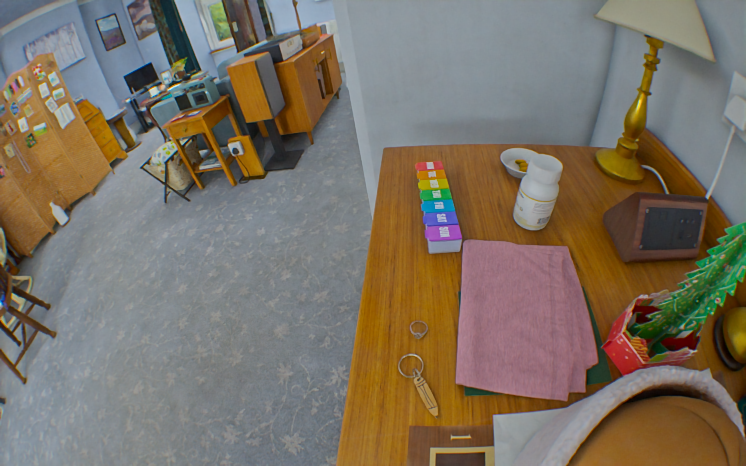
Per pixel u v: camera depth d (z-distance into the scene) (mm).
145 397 927
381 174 511
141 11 3060
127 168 2800
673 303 166
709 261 137
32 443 614
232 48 4265
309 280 1293
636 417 116
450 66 619
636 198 275
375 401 249
